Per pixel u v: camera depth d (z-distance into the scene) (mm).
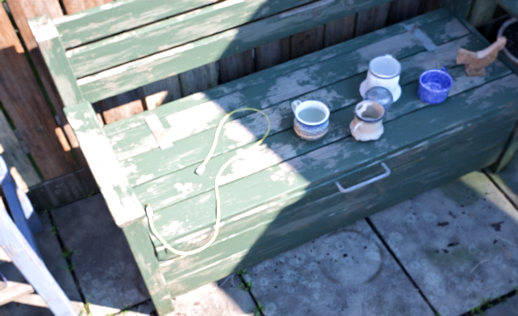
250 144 1802
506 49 2290
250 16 1770
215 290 2032
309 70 1963
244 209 1681
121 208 1472
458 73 1943
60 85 1592
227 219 1681
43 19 1502
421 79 1872
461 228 2143
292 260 2088
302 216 1896
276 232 1904
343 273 2057
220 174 1745
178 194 1710
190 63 1812
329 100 1891
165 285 1826
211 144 1805
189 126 1845
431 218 2168
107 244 2136
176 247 1665
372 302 1998
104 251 2121
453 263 2069
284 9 1806
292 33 1899
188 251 1759
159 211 1681
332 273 2058
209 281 1969
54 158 2035
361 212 2059
